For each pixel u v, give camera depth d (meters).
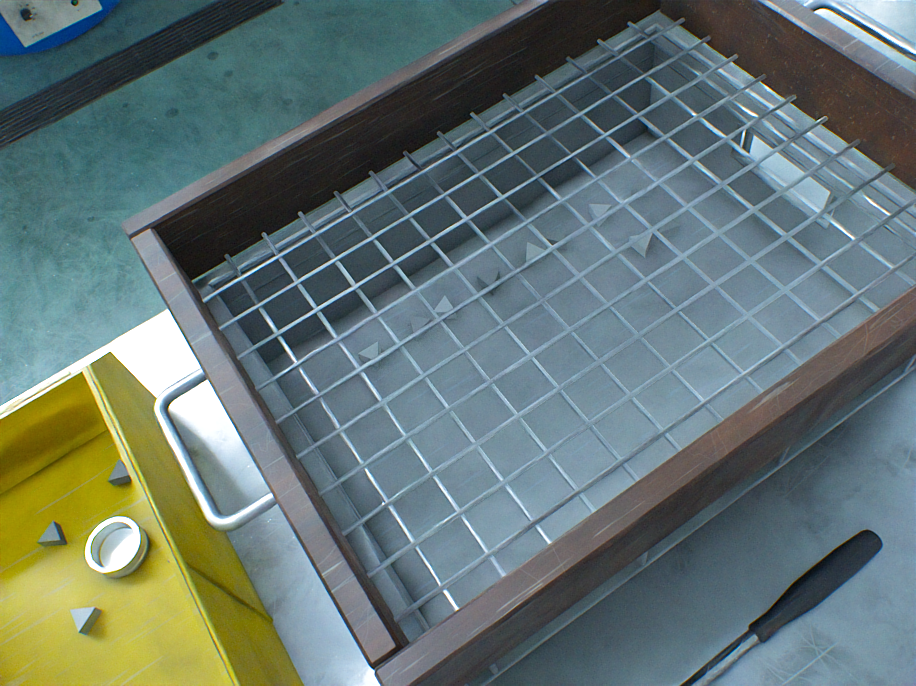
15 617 0.560
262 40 2.229
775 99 0.554
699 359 0.580
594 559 0.357
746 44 0.553
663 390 0.571
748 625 0.497
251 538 0.570
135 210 1.958
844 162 0.521
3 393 1.729
